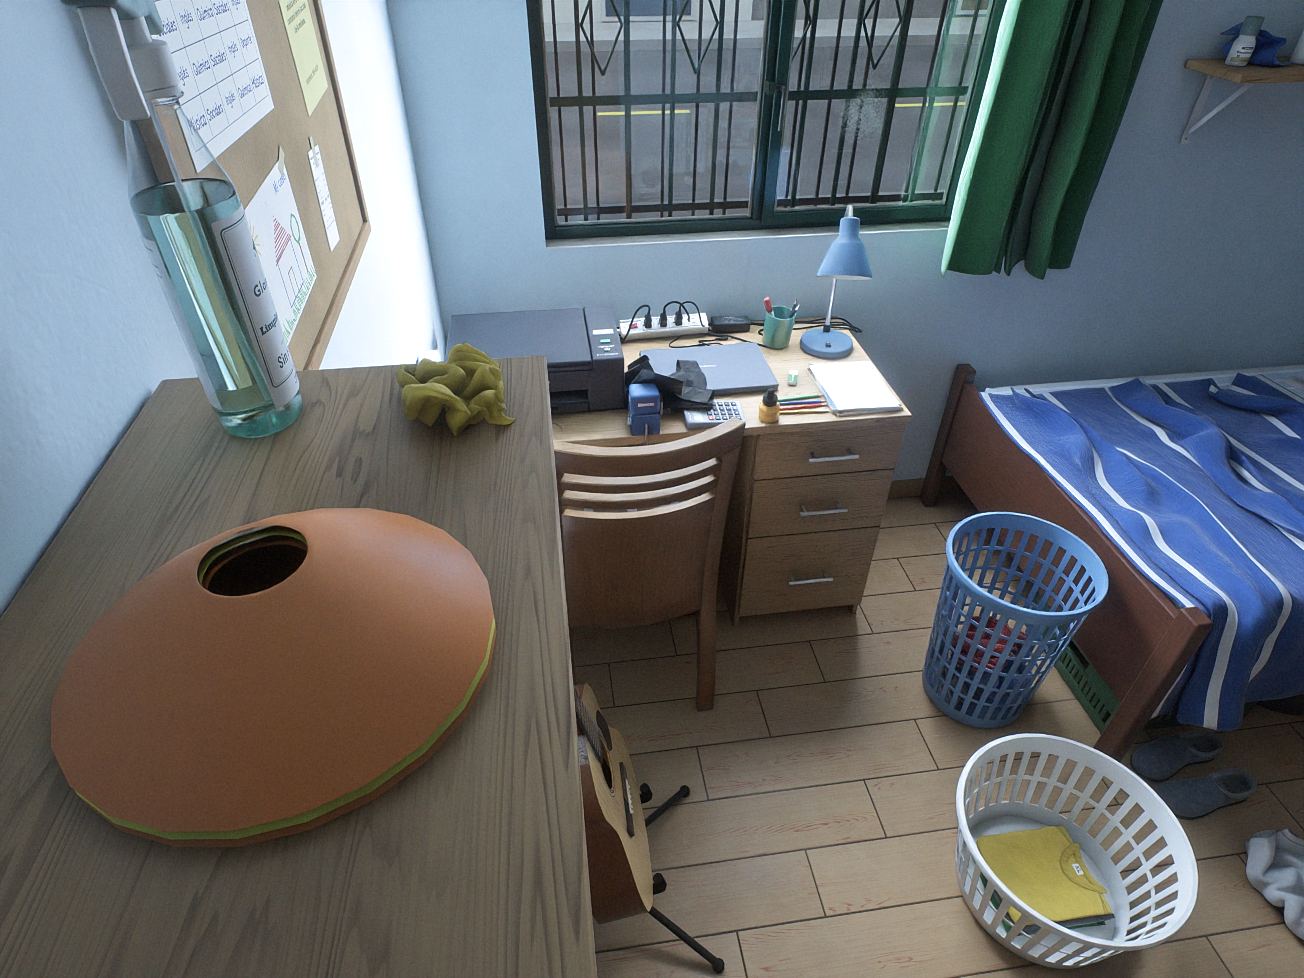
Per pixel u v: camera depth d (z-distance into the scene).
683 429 1.862
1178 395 2.437
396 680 0.324
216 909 0.278
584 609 1.818
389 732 0.314
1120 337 2.561
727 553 2.357
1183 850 1.577
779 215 2.168
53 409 0.450
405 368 0.545
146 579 0.371
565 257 2.124
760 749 2.036
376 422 0.524
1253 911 1.724
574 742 0.332
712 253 2.177
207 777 0.293
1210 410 2.373
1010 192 2.030
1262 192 2.304
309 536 0.342
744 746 2.042
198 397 0.547
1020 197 2.125
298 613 0.316
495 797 0.312
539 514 0.450
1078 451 2.119
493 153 1.933
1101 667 1.958
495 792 0.314
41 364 0.443
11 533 0.407
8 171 0.429
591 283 2.181
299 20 0.957
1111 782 1.968
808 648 2.302
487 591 0.384
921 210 2.219
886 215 2.213
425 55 1.782
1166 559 1.836
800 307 2.322
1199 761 2.000
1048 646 2.265
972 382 2.497
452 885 0.285
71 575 0.409
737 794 1.936
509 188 1.990
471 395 0.535
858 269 1.863
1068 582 1.982
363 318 1.237
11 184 0.430
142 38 0.387
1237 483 2.028
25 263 0.436
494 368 0.540
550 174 2.035
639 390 1.789
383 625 0.332
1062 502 2.055
